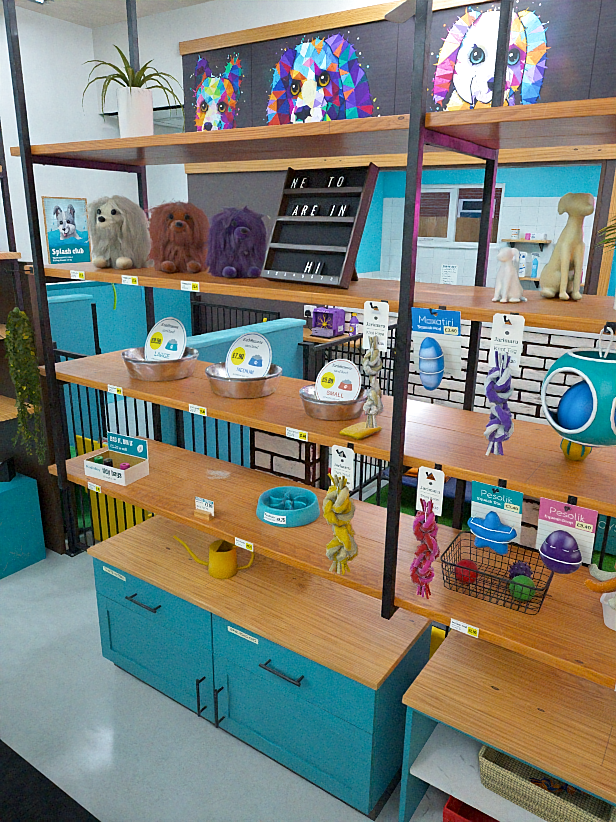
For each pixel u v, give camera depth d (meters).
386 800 2.018
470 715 1.626
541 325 1.221
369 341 1.394
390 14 3.532
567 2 3.383
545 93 3.548
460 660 1.829
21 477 3.317
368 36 4.043
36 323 3.084
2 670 2.577
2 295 3.167
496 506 1.336
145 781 2.083
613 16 3.283
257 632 1.960
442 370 1.315
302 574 2.258
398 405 1.415
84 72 5.414
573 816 1.553
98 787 2.058
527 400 4.006
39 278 2.070
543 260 6.889
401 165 4.104
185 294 6.888
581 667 1.346
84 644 2.743
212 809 1.989
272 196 4.764
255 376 1.949
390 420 1.716
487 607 1.546
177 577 2.225
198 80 4.885
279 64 4.454
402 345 1.373
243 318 5.028
